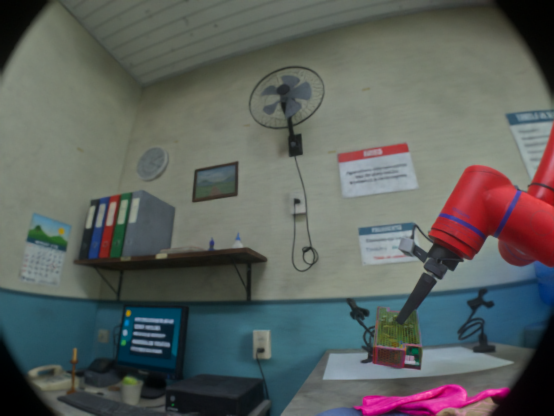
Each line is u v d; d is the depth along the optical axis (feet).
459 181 1.631
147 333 3.778
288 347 3.709
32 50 3.993
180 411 2.773
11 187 3.667
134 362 3.637
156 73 6.747
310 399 1.575
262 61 5.940
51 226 4.296
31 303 3.733
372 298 3.604
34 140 4.113
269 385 3.597
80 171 5.013
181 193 5.295
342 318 3.632
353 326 3.553
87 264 4.450
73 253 4.658
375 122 4.529
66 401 2.573
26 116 3.968
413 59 4.745
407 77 4.648
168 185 5.479
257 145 5.131
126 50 6.000
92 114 5.401
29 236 3.884
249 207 4.704
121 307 4.802
